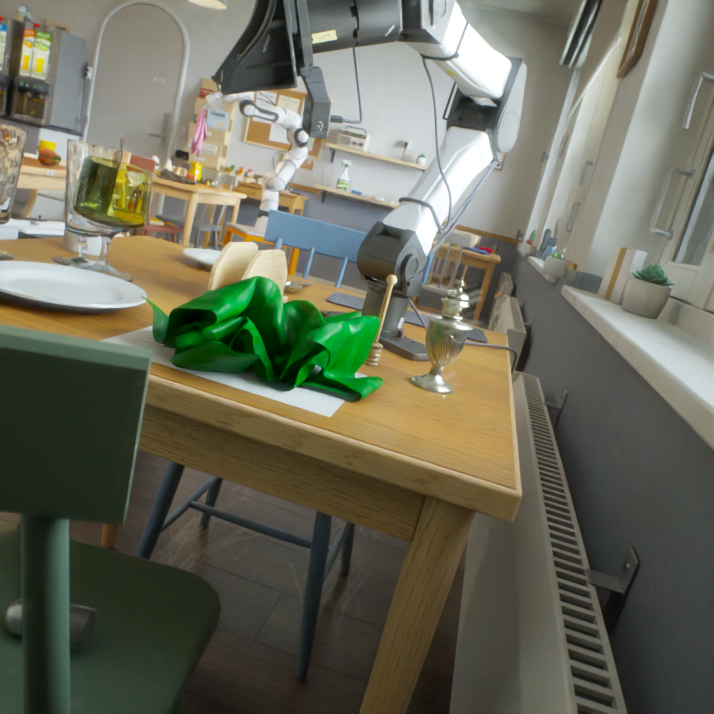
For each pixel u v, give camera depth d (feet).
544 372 5.655
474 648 2.805
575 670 1.670
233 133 19.737
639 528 2.152
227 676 4.020
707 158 4.473
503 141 3.030
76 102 20.495
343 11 2.191
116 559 2.489
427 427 1.966
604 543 2.487
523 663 1.870
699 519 1.711
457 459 1.764
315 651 4.437
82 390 0.813
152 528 4.232
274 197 13.706
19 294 2.085
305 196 19.626
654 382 2.139
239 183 18.831
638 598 1.970
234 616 4.587
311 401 1.937
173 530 5.450
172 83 19.814
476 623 2.976
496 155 3.072
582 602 2.002
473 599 3.335
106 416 0.829
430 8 2.322
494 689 2.126
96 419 0.828
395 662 1.931
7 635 1.982
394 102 18.459
